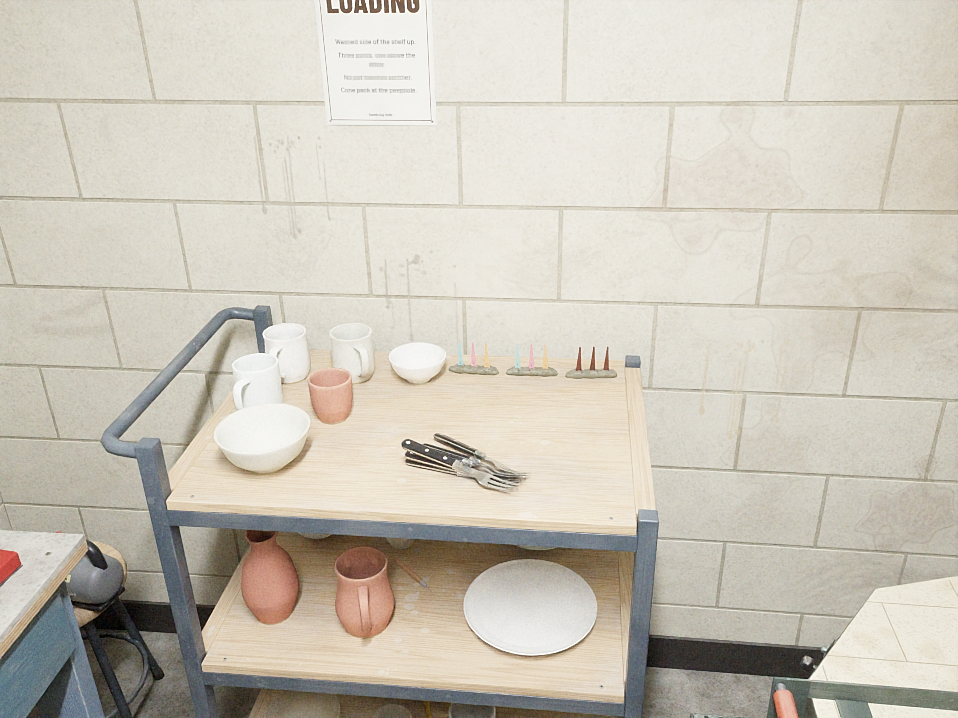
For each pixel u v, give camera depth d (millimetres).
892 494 1919
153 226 1829
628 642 1420
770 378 1826
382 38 1602
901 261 1684
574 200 1701
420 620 1613
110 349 1979
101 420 2072
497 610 1619
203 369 1975
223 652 1553
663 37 1550
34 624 1270
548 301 1807
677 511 2004
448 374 1735
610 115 1621
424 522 1334
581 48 1574
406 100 1648
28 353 2009
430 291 1824
